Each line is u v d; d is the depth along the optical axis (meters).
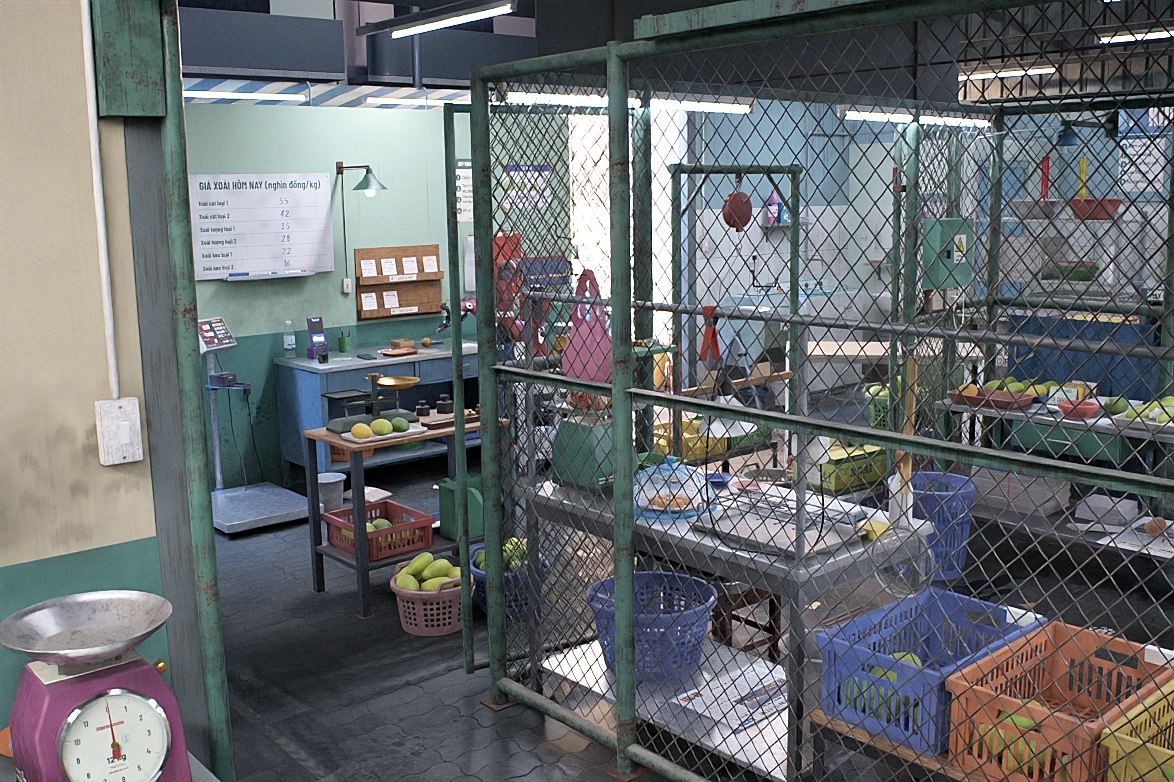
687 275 9.140
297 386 6.624
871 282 10.327
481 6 6.079
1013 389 5.373
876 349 7.117
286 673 4.191
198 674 2.281
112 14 1.978
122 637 1.761
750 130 9.430
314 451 4.953
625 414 3.221
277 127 6.665
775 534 2.906
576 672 3.758
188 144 6.329
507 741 3.642
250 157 6.578
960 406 5.240
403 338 7.402
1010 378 5.574
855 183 10.325
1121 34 7.326
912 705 2.642
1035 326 5.648
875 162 10.133
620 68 3.062
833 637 2.799
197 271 6.428
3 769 1.876
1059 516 5.232
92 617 1.815
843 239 10.420
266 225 6.670
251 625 4.673
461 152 7.532
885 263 10.120
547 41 3.779
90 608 1.826
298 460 6.735
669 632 3.613
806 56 4.655
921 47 5.154
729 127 9.260
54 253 2.009
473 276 7.663
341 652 4.382
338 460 6.717
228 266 6.546
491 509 3.776
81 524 2.095
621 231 3.135
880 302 9.845
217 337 6.390
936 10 2.317
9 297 1.968
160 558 2.203
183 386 2.156
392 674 4.173
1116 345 2.169
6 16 1.909
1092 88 10.088
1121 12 9.798
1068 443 4.819
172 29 2.051
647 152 4.042
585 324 3.481
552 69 3.277
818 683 3.206
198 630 2.271
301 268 6.850
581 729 3.542
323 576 5.051
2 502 1.998
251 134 6.565
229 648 4.432
